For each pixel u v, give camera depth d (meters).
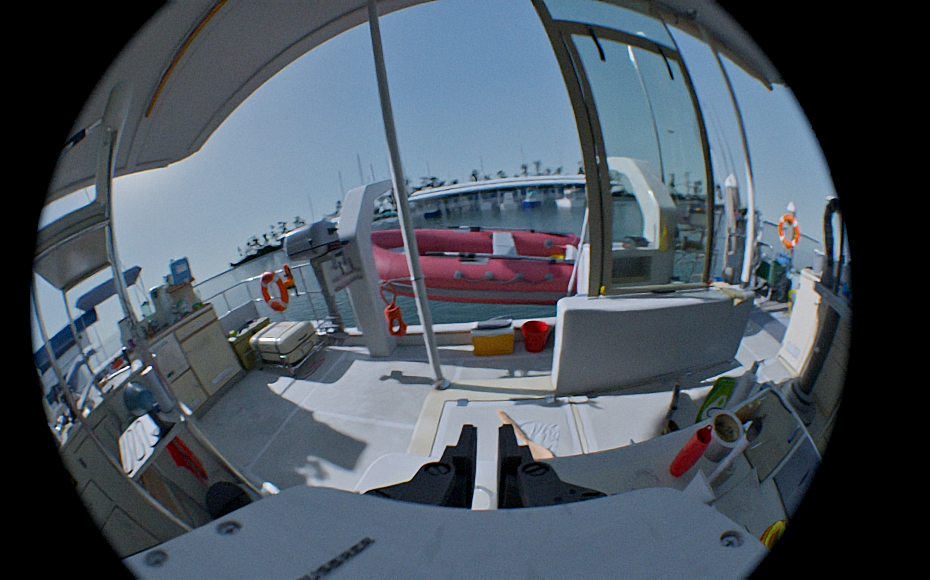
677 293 0.599
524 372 1.583
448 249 3.160
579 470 0.294
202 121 0.641
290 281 2.152
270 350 1.929
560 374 0.762
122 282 0.216
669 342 0.607
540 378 0.894
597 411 0.660
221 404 1.525
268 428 1.300
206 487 0.597
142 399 0.254
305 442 1.202
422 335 2.135
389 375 1.812
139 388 0.268
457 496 0.063
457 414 0.806
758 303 1.111
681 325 0.571
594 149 0.514
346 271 1.690
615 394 0.699
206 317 1.570
